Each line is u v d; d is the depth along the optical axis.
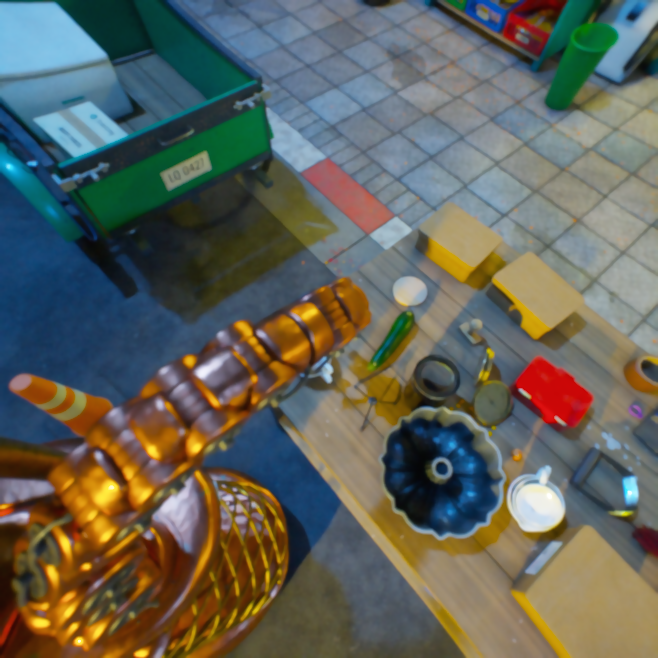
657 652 0.760
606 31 2.617
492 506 0.842
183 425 0.413
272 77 2.859
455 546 0.879
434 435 0.979
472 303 1.167
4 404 1.729
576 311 1.173
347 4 3.352
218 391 0.425
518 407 1.031
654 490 0.958
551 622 0.755
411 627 1.447
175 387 0.428
